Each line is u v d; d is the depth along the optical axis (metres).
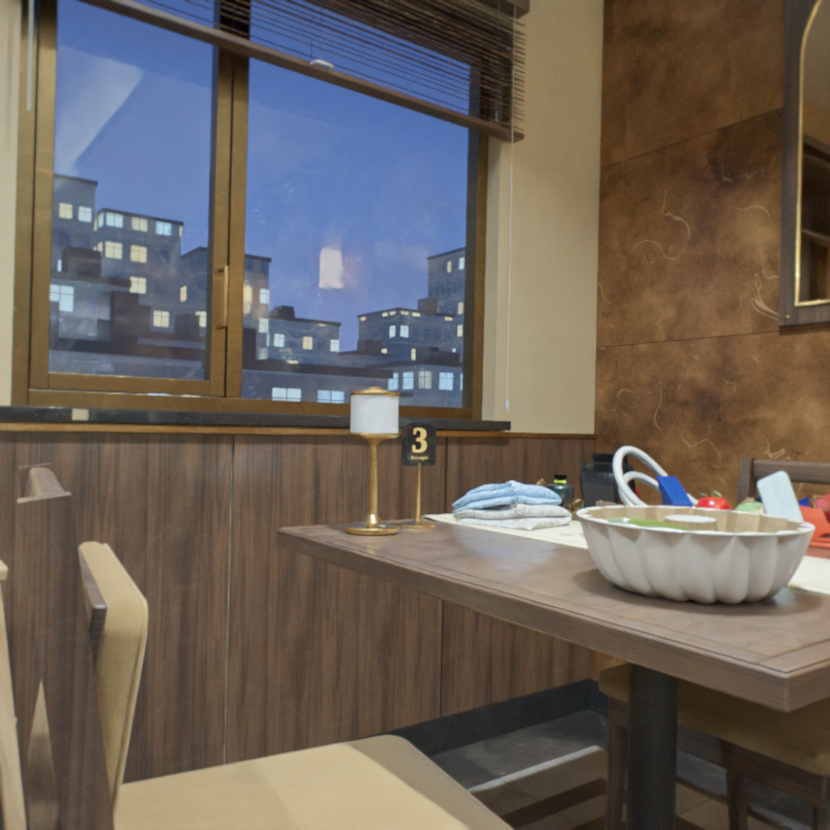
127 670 0.582
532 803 1.866
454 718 2.166
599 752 2.170
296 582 1.868
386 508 2.024
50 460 1.537
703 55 2.225
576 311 2.475
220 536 1.751
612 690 1.400
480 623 2.224
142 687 1.650
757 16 2.091
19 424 1.501
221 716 1.757
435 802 0.909
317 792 0.920
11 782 1.058
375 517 1.268
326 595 1.918
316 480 1.898
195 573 1.717
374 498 1.272
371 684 2.001
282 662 1.847
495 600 0.845
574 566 1.002
